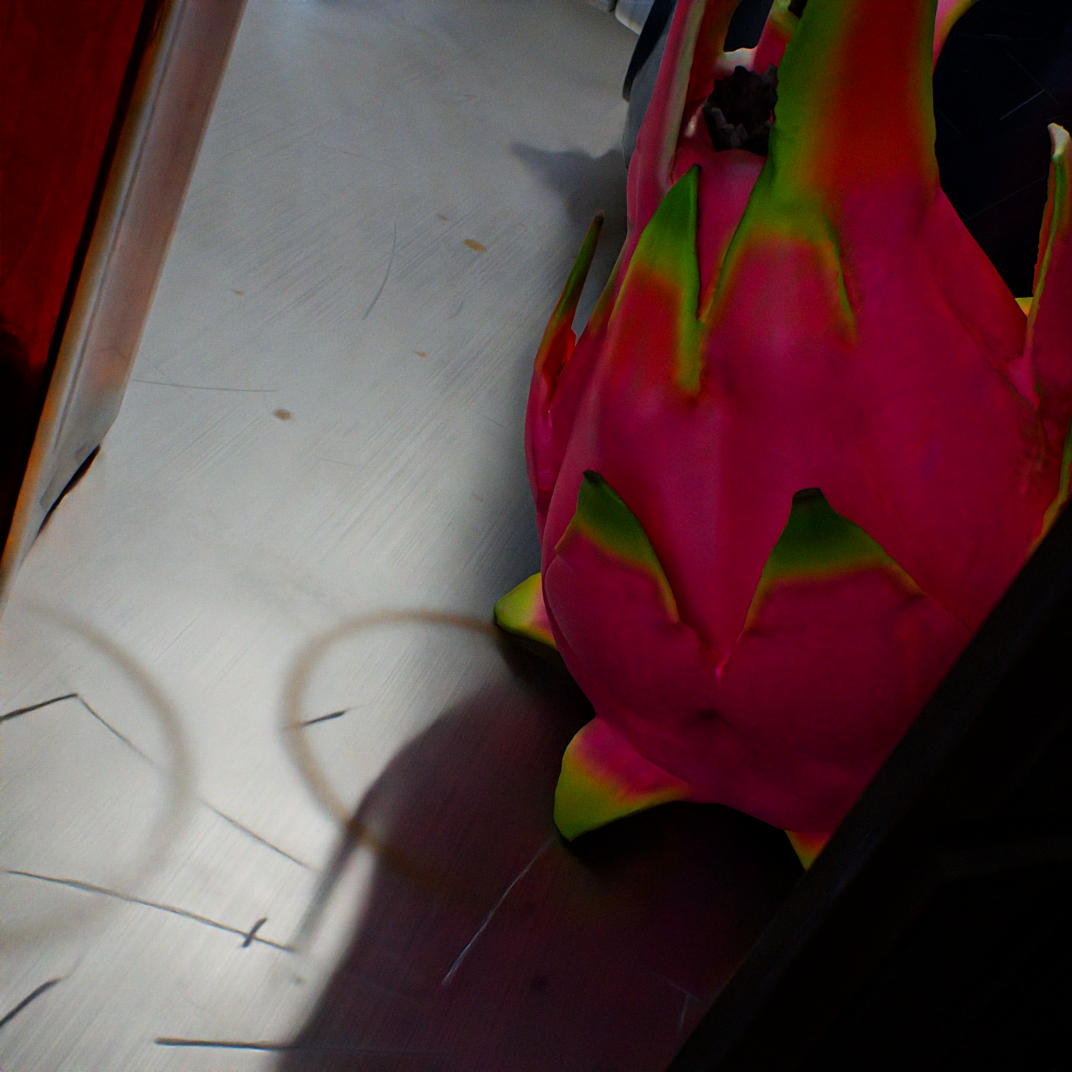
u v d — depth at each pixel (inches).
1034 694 3.68
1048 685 3.66
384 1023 7.11
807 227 6.98
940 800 3.86
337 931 7.44
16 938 6.68
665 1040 7.73
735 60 7.81
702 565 7.65
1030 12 12.64
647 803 8.49
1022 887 4.23
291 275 12.86
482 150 17.24
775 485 7.34
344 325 12.52
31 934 6.72
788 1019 4.30
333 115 16.25
